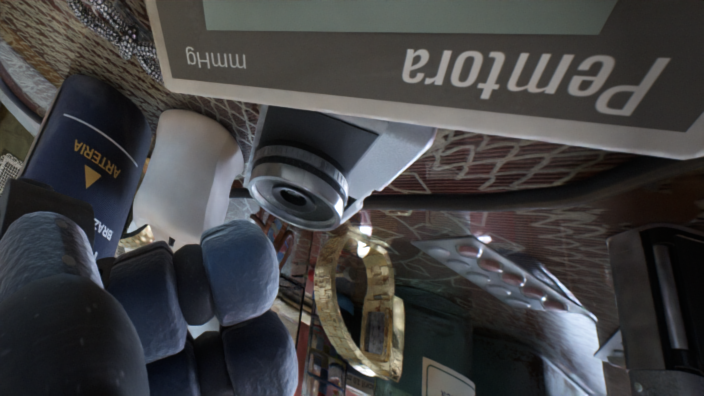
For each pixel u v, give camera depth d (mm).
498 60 66
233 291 69
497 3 61
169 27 104
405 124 119
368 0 71
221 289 70
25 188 59
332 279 262
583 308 211
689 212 129
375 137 126
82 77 270
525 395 277
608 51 57
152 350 70
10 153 1431
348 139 134
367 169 144
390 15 71
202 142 226
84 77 270
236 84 103
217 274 69
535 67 64
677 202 128
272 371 71
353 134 131
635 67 57
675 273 131
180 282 71
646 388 132
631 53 56
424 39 70
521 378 282
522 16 60
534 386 277
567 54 60
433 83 74
